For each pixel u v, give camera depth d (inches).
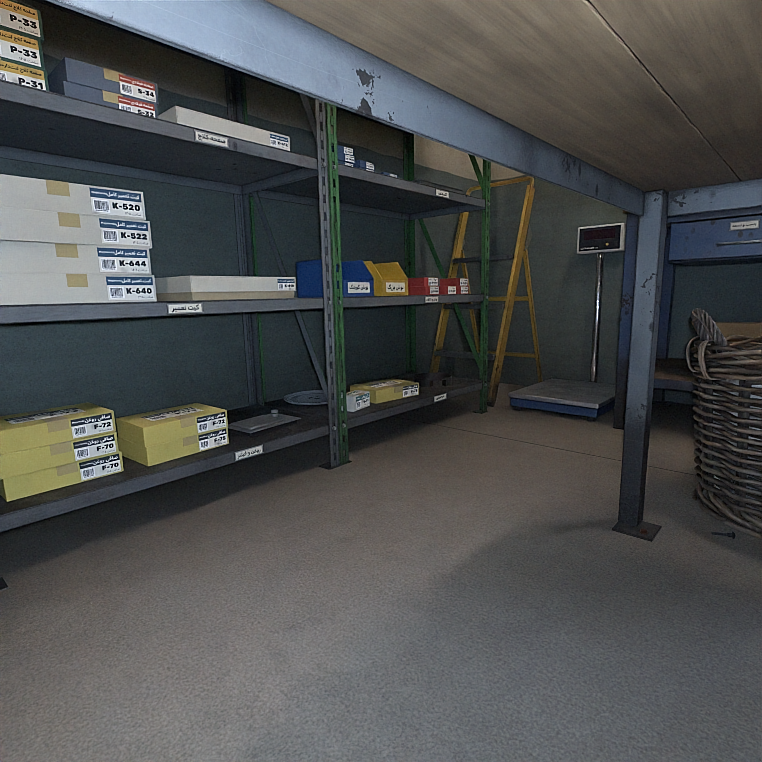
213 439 52.73
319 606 34.92
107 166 55.91
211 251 66.93
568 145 27.28
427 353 106.13
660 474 58.33
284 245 75.69
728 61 17.57
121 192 42.99
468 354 98.28
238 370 71.98
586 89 19.74
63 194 39.98
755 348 53.35
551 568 39.05
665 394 95.82
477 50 16.37
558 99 20.70
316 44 14.71
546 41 15.88
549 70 17.97
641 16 14.55
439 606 34.62
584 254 102.04
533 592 35.99
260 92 69.91
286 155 52.92
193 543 44.35
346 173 59.55
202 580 38.48
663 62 17.54
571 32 15.36
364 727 25.05
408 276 97.93
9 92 35.09
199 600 35.93
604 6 13.99
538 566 39.38
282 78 13.96
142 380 61.89
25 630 33.07
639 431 43.58
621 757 23.14
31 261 39.06
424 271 102.34
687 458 63.60
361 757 23.43
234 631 32.50
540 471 60.18
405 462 64.50
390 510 50.23
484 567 39.41
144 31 11.17
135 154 52.82
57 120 42.45
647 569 38.61
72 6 10.13
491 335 119.38
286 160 52.99
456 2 13.64
